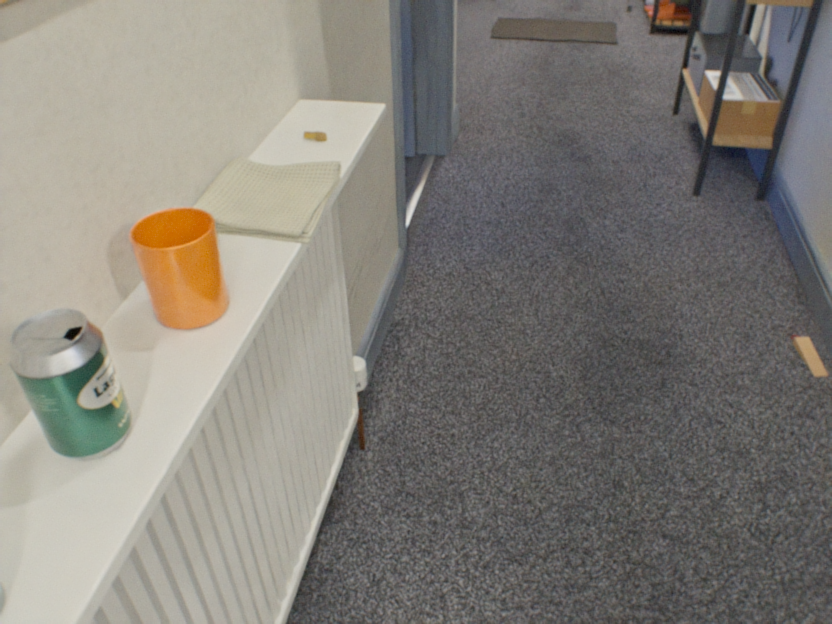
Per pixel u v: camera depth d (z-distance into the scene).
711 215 2.507
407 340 1.987
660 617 1.322
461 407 1.771
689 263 2.270
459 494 1.562
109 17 0.659
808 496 1.529
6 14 0.533
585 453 1.644
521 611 1.336
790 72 2.496
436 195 2.659
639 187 2.679
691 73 2.983
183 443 0.578
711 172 2.773
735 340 1.956
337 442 1.407
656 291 2.144
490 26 4.426
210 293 0.679
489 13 4.673
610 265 2.265
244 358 0.899
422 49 2.683
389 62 1.789
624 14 4.616
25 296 0.589
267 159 0.998
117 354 0.665
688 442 1.661
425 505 1.536
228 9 0.896
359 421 1.606
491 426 1.717
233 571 0.941
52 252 0.617
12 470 0.554
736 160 2.859
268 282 0.755
